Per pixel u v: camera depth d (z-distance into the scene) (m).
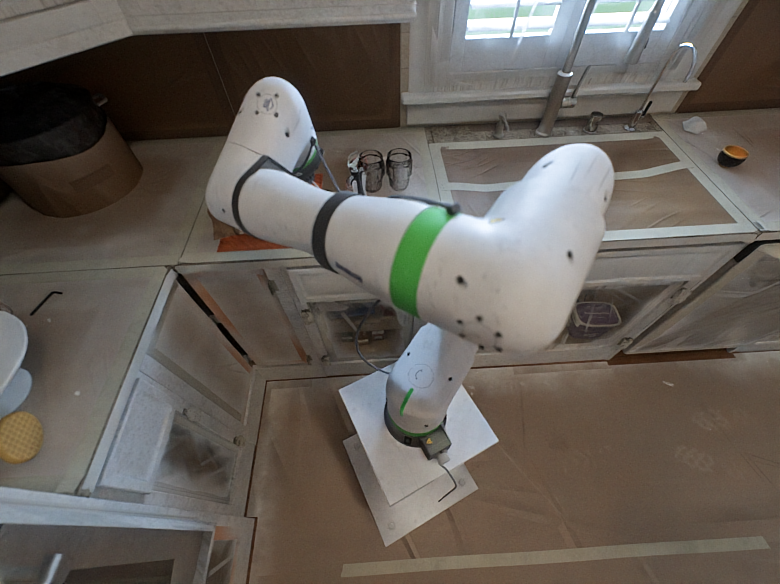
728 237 0.960
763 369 1.671
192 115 1.228
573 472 1.434
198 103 1.197
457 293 0.314
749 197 1.036
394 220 0.355
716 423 1.533
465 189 1.096
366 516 1.362
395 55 1.109
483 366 1.712
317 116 1.256
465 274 0.309
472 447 0.812
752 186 1.064
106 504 0.664
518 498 1.385
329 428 1.557
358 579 1.252
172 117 1.230
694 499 1.370
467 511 1.364
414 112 1.256
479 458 1.473
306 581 1.252
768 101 1.300
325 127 1.290
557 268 0.300
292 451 1.505
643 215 1.001
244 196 0.470
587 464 1.450
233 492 1.293
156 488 0.887
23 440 0.634
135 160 1.145
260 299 1.153
